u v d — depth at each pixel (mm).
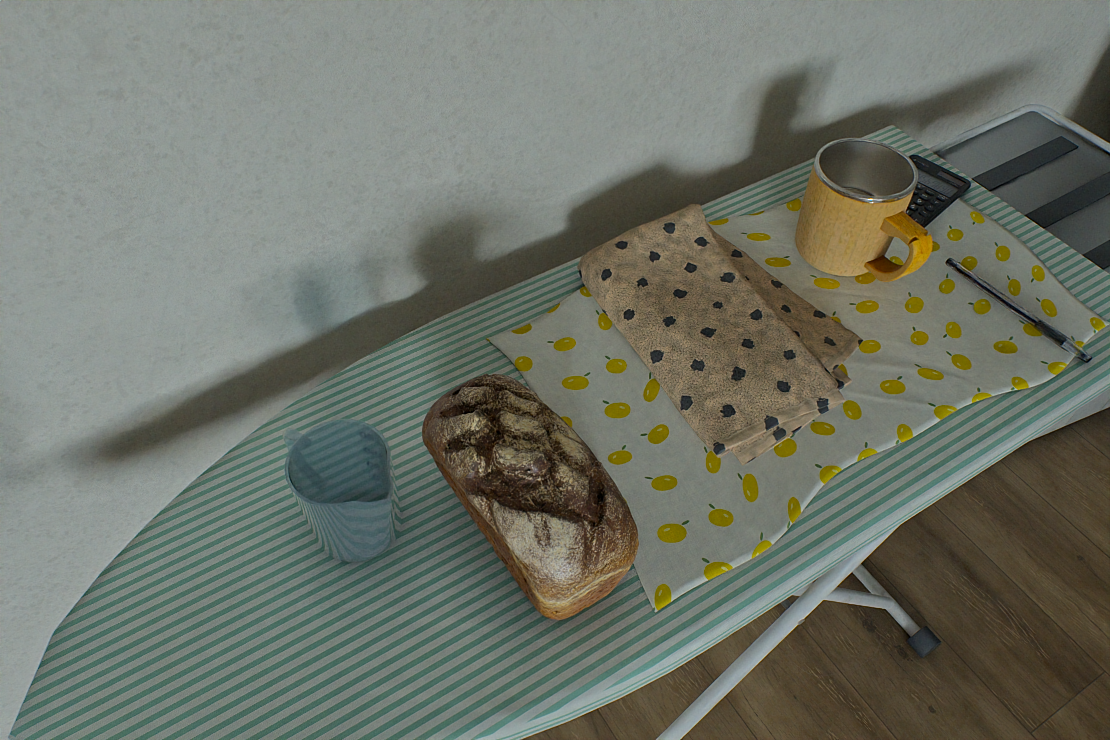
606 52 710
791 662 1453
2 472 668
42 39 480
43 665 555
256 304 691
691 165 874
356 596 587
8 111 496
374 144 648
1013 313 762
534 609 582
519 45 658
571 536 511
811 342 707
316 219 666
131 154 552
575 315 754
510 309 759
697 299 723
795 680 1433
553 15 657
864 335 743
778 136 922
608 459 658
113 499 753
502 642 567
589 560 515
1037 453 1729
